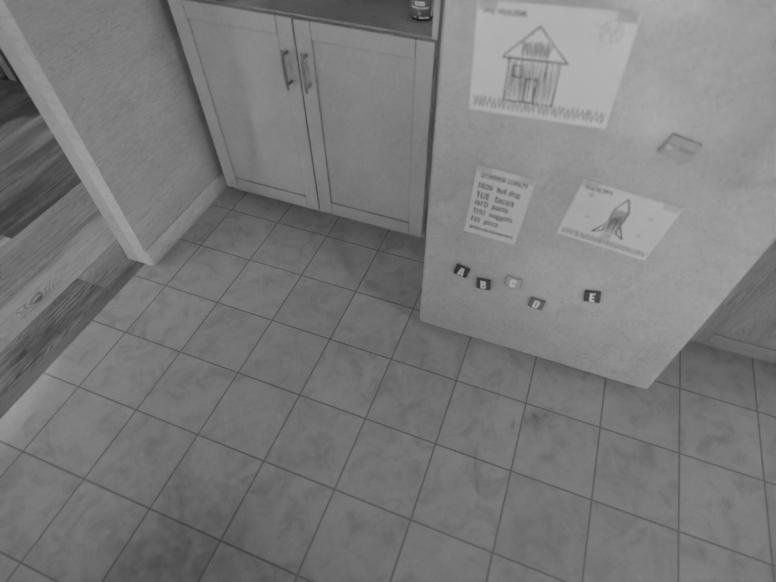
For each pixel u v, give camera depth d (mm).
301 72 1593
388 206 1906
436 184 1241
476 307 1544
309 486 1402
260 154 1947
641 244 1153
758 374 1630
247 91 1738
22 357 1671
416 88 1489
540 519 1347
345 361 1661
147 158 1753
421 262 1945
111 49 1498
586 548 1302
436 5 1312
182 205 1998
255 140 1901
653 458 1453
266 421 1526
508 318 1528
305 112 1711
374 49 1446
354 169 1828
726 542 1311
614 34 856
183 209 2011
